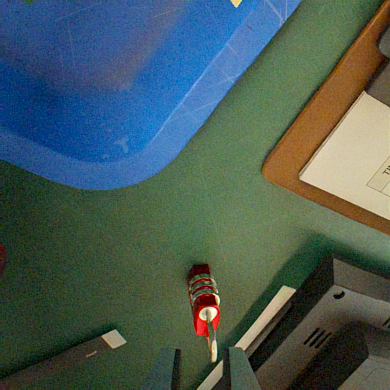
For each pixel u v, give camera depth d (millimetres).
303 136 320
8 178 290
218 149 313
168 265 346
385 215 365
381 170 345
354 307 374
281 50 293
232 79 259
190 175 317
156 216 325
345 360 384
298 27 289
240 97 300
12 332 341
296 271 377
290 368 391
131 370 384
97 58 268
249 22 247
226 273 362
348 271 366
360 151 334
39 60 261
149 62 270
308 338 382
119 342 362
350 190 346
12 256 314
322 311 368
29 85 258
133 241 330
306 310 366
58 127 260
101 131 268
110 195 310
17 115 249
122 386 390
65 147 259
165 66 265
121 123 270
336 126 321
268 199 340
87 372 374
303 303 369
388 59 304
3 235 306
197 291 335
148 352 379
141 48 271
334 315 373
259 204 340
